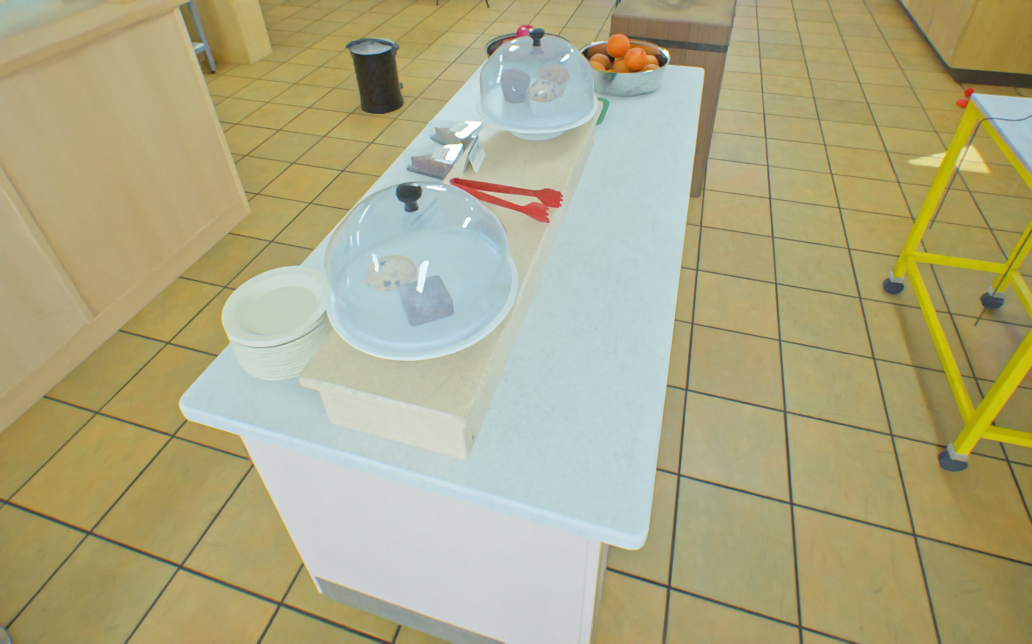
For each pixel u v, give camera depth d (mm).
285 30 5050
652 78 1754
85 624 1456
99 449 1847
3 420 1900
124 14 2064
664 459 1779
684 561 1545
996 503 1649
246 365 932
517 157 1272
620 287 1108
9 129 1800
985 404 1568
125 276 2262
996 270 2151
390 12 5395
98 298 2167
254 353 898
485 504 800
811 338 2151
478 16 5246
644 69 1800
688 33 2475
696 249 2575
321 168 3195
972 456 1764
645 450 837
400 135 3480
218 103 3895
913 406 1909
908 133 3366
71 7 2143
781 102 3725
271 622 1453
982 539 1572
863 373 2020
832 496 1676
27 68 1824
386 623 1444
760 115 3587
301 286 1001
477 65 4327
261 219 2825
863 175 3023
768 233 2654
